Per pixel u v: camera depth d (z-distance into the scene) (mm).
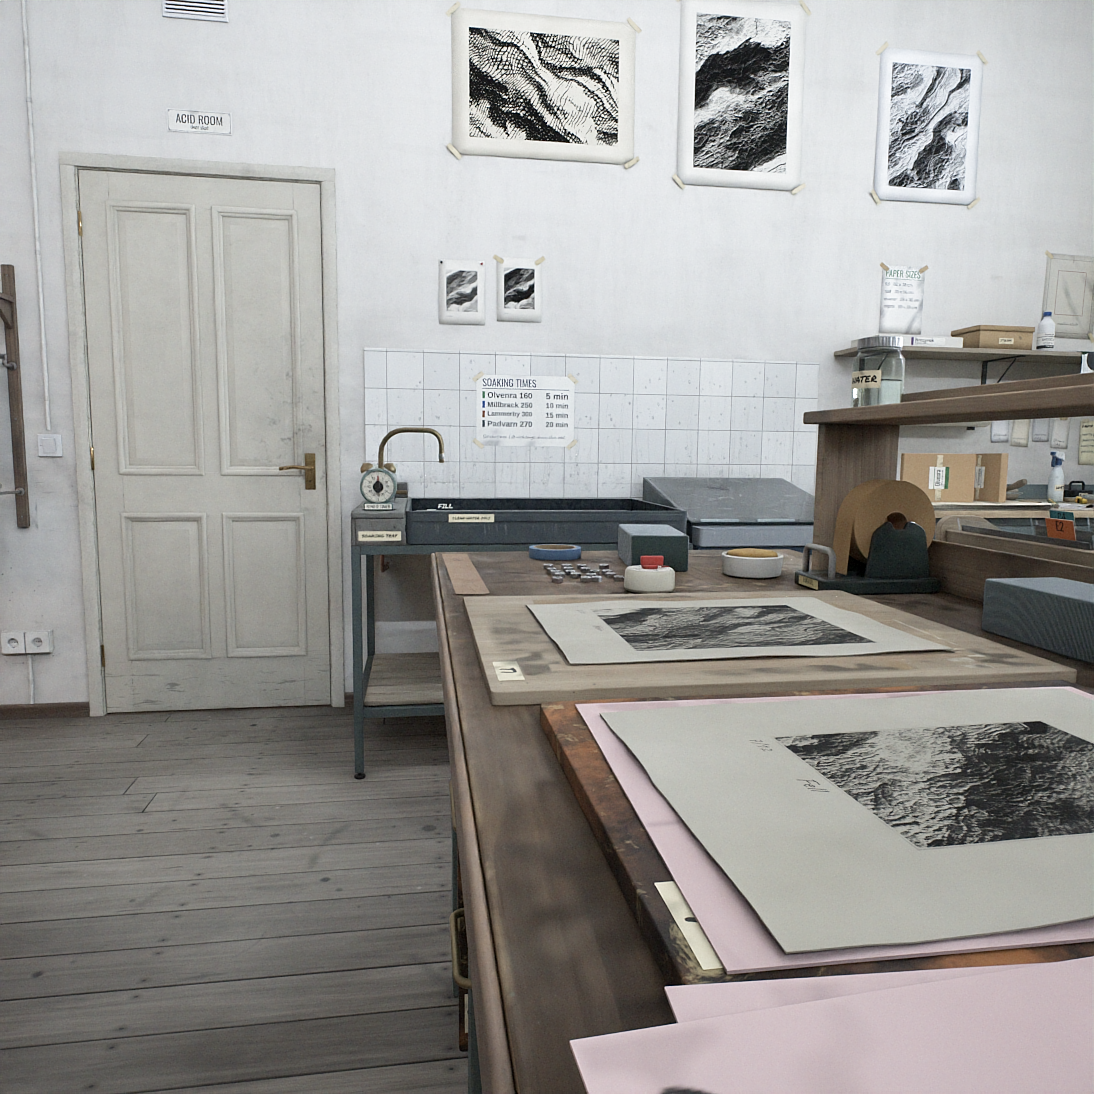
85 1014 1567
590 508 3453
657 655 749
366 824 2373
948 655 770
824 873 352
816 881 345
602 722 554
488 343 3381
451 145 3259
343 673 3430
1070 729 544
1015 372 3784
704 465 3582
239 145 3142
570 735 534
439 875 2093
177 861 2149
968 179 3633
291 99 3153
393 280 3292
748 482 3464
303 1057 1463
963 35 3556
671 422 3536
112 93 3051
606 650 766
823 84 3481
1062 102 3666
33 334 3103
